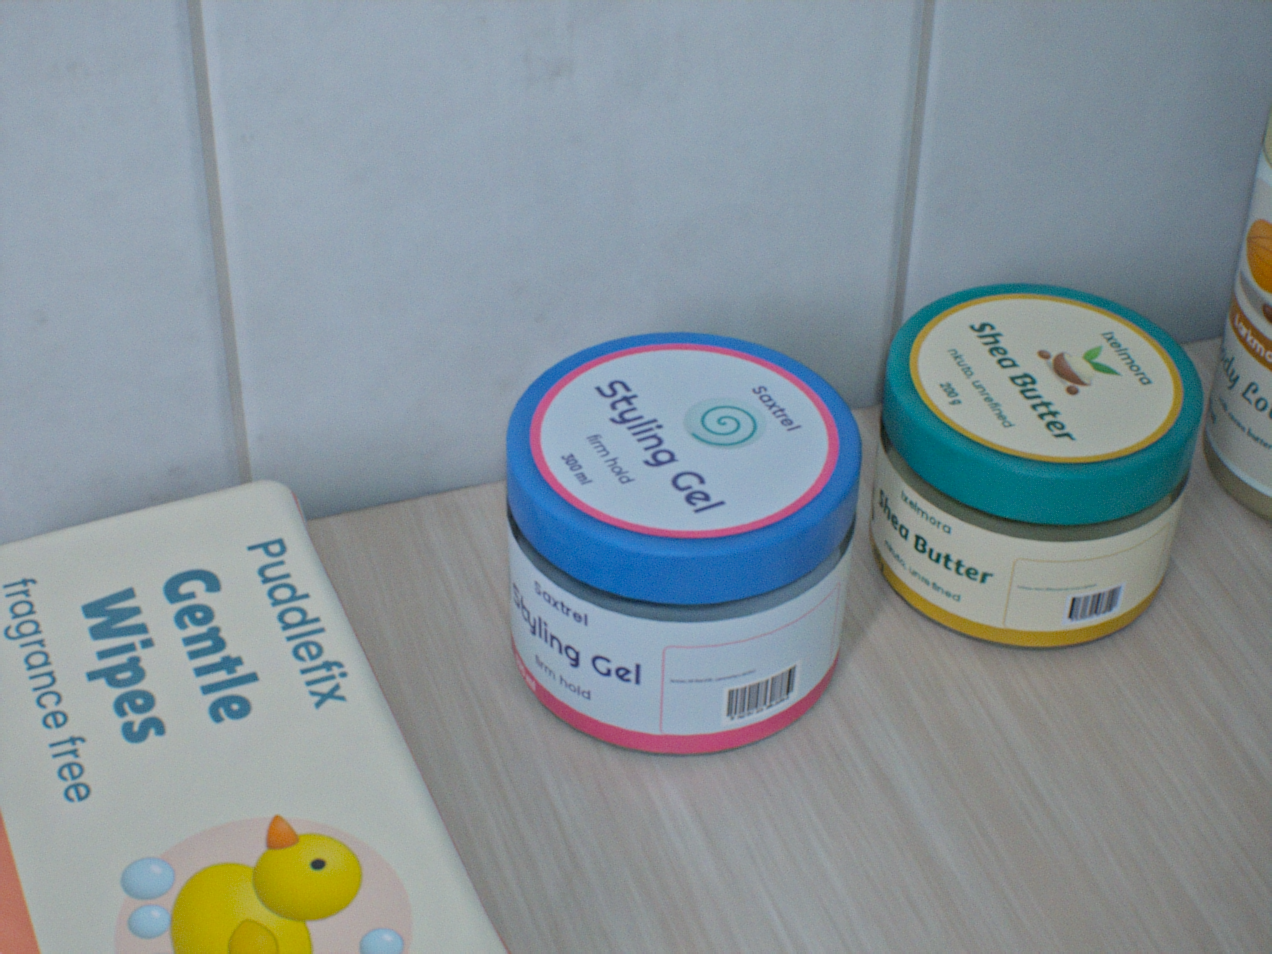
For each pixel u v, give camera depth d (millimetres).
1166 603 599
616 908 517
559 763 553
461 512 627
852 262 639
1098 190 652
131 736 481
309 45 540
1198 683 575
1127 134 642
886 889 521
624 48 570
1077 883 522
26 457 589
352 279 588
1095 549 559
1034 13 603
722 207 612
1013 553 561
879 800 543
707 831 536
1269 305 587
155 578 521
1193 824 536
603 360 565
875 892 521
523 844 532
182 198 555
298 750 479
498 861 528
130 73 528
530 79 566
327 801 468
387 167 569
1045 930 511
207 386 594
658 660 530
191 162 550
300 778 473
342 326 596
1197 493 636
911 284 652
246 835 460
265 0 528
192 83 536
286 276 580
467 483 645
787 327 647
